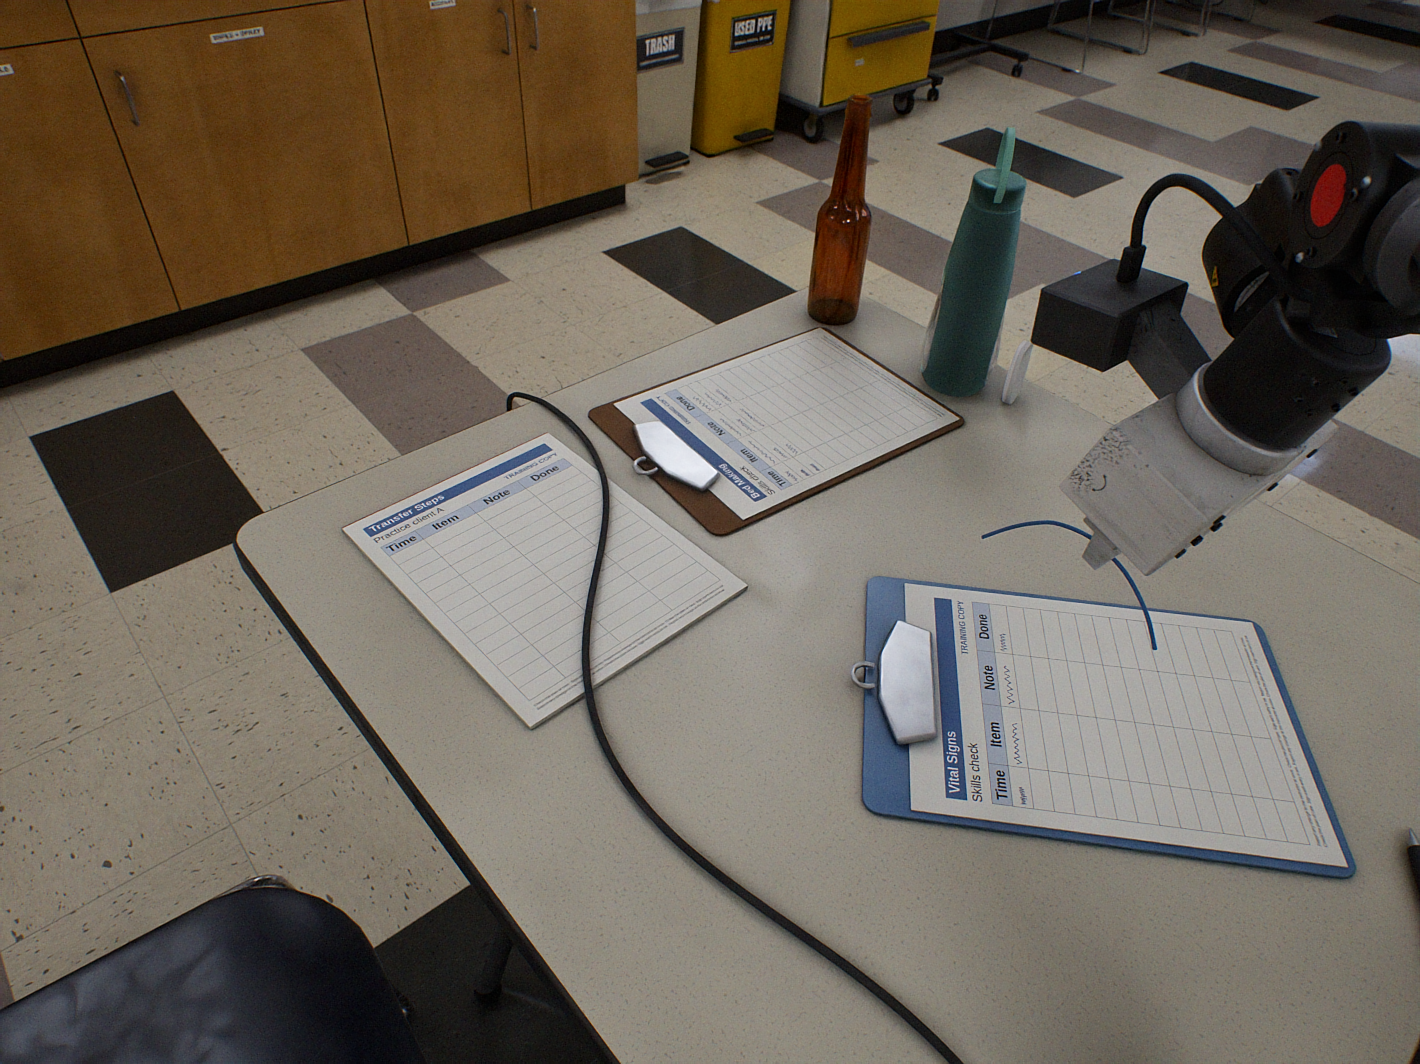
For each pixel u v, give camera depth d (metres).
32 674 1.641
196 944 0.861
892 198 3.244
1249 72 4.439
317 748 1.549
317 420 2.207
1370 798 0.669
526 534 0.837
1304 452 0.488
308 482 2.042
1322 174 0.389
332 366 2.375
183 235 2.264
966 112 3.907
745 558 0.829
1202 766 0.679
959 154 3.562
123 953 0.853
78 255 2.146
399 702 0.704
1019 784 0.663
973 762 0.675
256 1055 0.797
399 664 0.730
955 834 0.638
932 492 0.904
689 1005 0.551
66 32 1.926
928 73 3.961
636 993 0.555
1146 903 0.606
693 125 3.430
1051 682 0.731
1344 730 0.712
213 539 1.902
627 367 1.048
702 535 0.849
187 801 1.470
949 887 0.610
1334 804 0.665
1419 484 2.160
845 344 1.090
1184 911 0.603
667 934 0.582
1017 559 0.839
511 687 0.712
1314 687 0.742
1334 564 0.848
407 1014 1.236
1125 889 0.613
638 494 0.888
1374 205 0.359
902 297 2.731
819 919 0.592
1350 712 0.725
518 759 0.671
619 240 2.943
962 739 0.690
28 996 0.824
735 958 0.572
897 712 0.697
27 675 1.639
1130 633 0.772
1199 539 0.467
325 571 0.801
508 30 2.467
